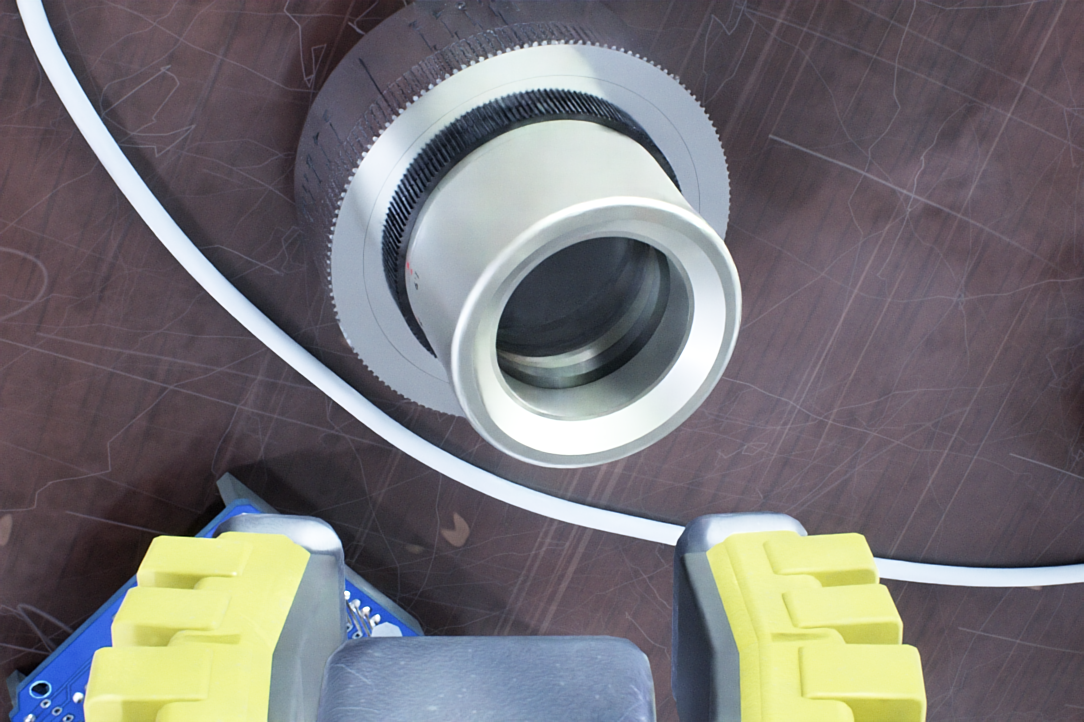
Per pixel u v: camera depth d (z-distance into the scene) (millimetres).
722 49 408
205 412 411
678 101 373
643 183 353
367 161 361
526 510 442
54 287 390
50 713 418
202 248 396
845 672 248
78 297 393
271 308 405
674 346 365
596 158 356
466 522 439
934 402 460
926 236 440
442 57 363
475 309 346
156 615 257
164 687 245
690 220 350
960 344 455
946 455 467
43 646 424
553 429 363
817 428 454
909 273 443
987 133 433
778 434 452
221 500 421
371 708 177
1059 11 425
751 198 424
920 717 245
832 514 466
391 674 181
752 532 274
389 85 365
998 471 474
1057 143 439
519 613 453
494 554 445
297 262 402
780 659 251
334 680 181
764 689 247
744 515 276
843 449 459
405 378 382
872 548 473
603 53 365
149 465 413
